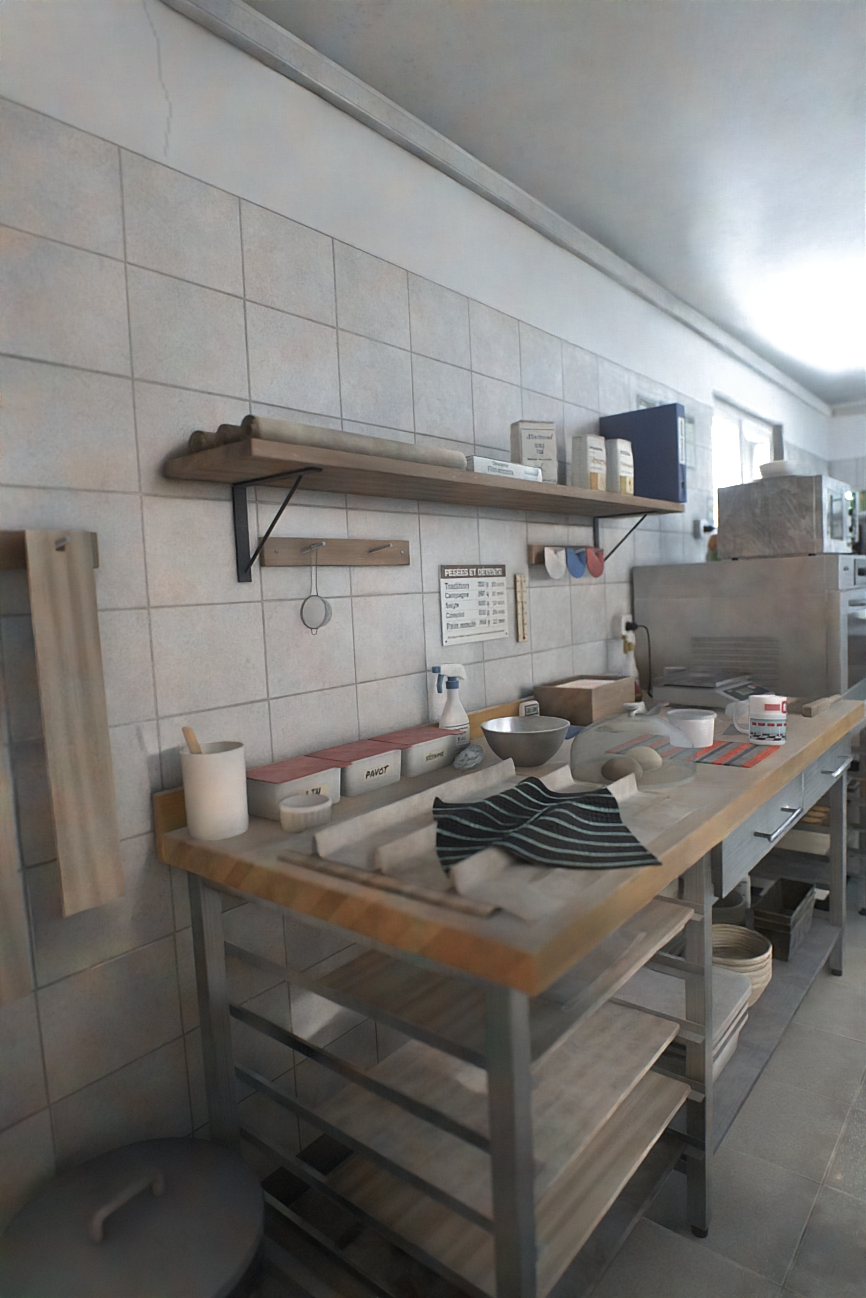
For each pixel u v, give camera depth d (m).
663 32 1.598
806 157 2.114
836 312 3.419
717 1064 1.665
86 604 1.185
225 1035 1.340
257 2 1.463
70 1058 1.226
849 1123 1.742
